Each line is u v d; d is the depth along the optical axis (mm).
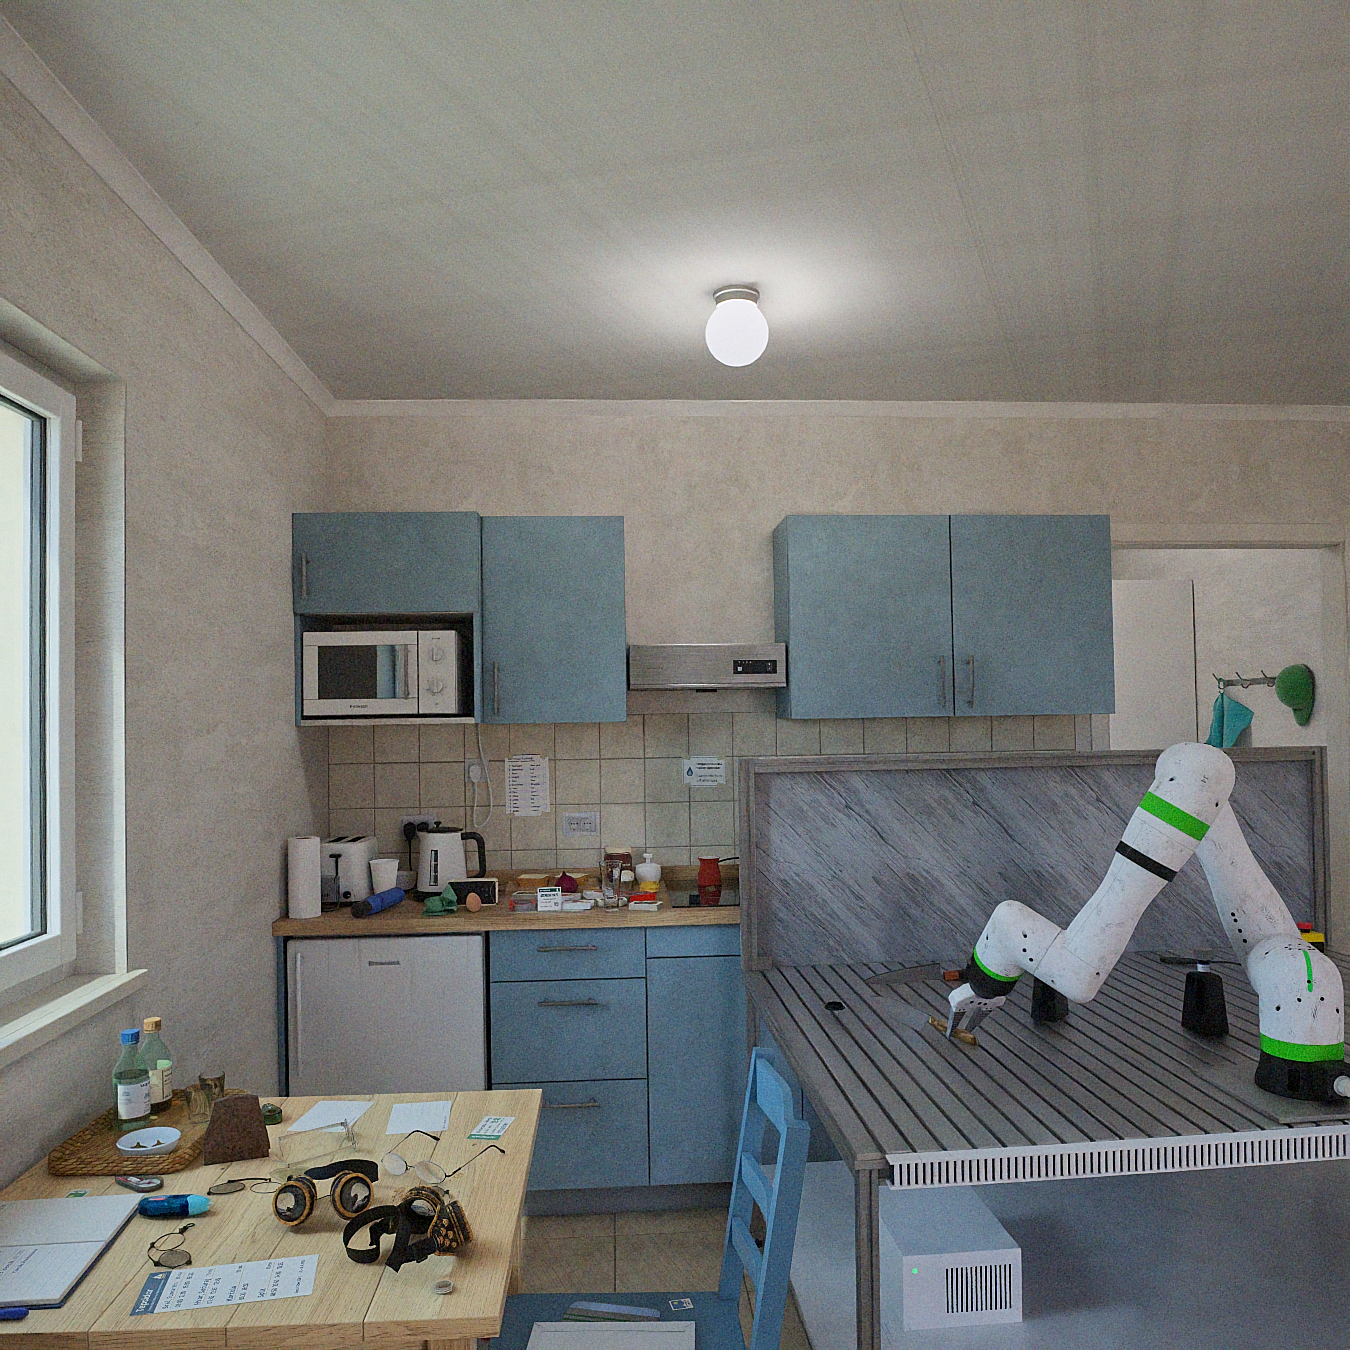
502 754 3694
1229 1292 2233
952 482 3824
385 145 2032
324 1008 3039
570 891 3383
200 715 2524
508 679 3385
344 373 3371
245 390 2864
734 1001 3145
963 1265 2140
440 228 2386
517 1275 1969
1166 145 2069
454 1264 1394
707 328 2769
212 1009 2563
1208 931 3121
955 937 3055
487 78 1823
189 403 2477
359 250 2488
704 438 3770
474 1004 3067
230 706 2725
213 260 2511
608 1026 3118
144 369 2234
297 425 3344
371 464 3691
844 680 3455
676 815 3728
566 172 2150
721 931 3148
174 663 2376
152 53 1726
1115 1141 1739
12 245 1729
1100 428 3866
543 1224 3100
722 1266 1855
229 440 2740
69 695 2062
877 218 2373
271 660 3061
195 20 1646
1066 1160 1705
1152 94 1894
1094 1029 2349
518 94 1873
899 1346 2074
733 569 3764
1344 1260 2346
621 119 1960
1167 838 1949
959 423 3832
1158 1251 2416
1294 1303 2181
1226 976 2785
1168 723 5495
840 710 3452
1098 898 2016
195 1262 1402
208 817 2563
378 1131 1857
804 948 3017
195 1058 2451
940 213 2352
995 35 1724
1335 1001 1873
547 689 3392
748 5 1644
